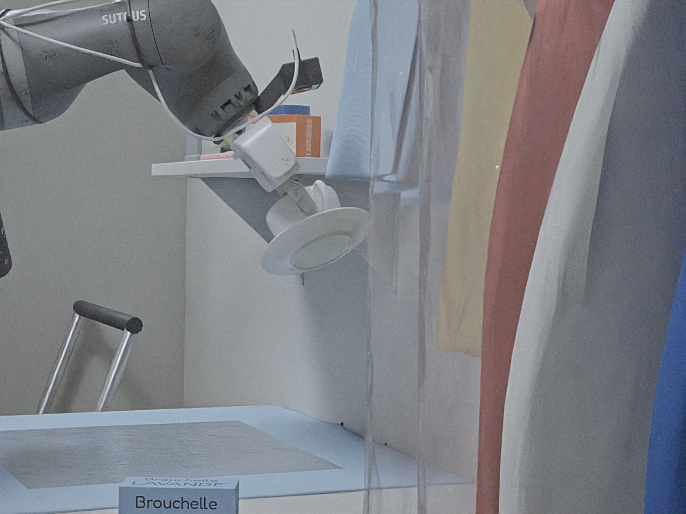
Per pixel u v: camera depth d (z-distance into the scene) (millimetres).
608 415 552
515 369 553
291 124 2192
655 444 473
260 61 2675
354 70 1838
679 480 472
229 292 2842
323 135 2387
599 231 551
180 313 3120
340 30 2320
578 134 550
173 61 1607
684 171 558
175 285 3113
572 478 553
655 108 554
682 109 557
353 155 1802
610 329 551
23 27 1595
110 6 1600
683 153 558
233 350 2819
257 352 2688
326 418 2373
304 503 1739
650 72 553
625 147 551
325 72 2379
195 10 1613
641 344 553
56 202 2998
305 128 2202
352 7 2275
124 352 2557
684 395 471
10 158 2955
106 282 3050
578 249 550
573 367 552
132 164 3061
